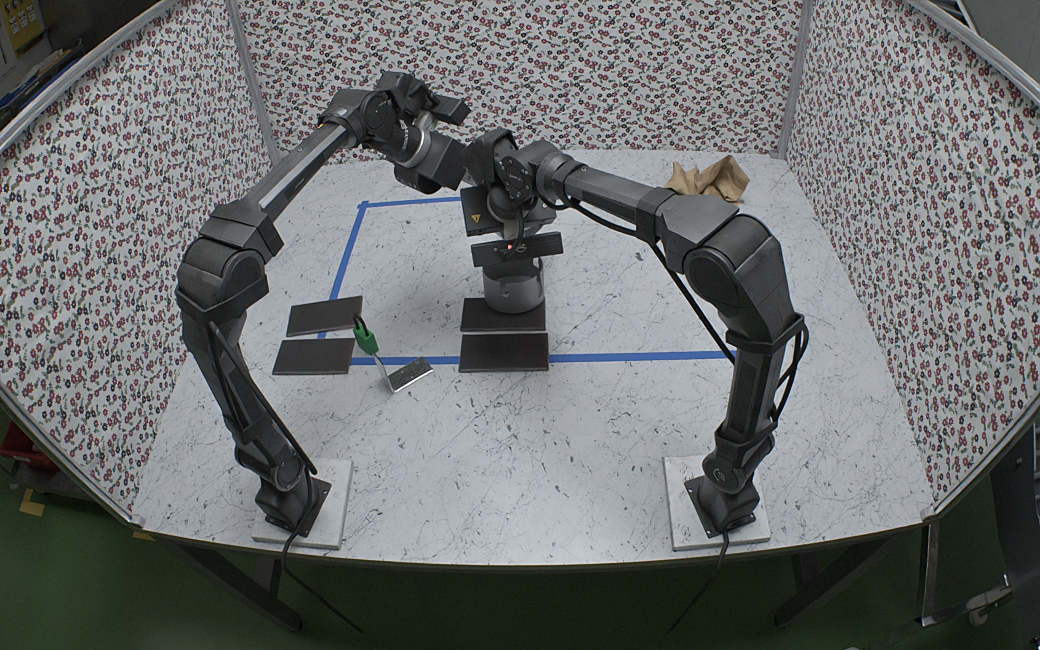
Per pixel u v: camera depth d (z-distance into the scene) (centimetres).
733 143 139.0
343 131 65.2
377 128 70.0
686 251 53.0
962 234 68.3
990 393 62.4
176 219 100.0
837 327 100.9
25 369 59.0
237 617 135.3
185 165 101.6
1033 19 150.8
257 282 57.4
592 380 96.5
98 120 72.2
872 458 82.2
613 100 132.2
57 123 62.1
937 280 76.4
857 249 104.5
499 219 80.4
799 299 106.1
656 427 89.8
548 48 122.5
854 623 124.2
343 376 99.7
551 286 111.3
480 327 104.5
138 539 149.6
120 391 82.4
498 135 71.1
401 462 88.1
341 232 126.4
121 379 82.8
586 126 138.0
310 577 144.3
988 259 62.2
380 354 102.5
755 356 55.6
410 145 76.9
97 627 127.7
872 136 92.6
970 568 126.4
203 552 95.0
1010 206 55.6
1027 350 54.0
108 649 123.4
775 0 108.1
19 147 54.6
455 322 106.5
